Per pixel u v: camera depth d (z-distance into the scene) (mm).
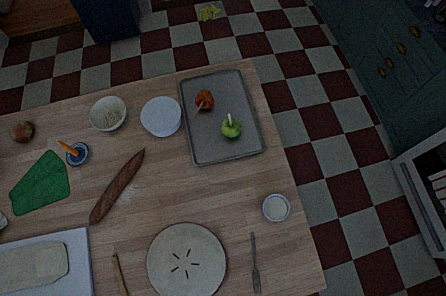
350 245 1641
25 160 903
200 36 2382
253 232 816
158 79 1059
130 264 768
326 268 1582
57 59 2282
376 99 1933
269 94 2119
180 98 1021
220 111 997
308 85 2165
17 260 733
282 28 2444
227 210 848
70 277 725
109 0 1890
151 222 826
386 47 1674
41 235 777
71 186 867
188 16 2502
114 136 951
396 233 1668
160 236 758
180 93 1009
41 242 765
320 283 753
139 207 845
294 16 2525
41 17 2542
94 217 794
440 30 1237
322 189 1802
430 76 1373
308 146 1936
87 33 2421
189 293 685
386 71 1744
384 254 1611
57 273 722
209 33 2399
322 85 2169
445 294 1502
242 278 760
